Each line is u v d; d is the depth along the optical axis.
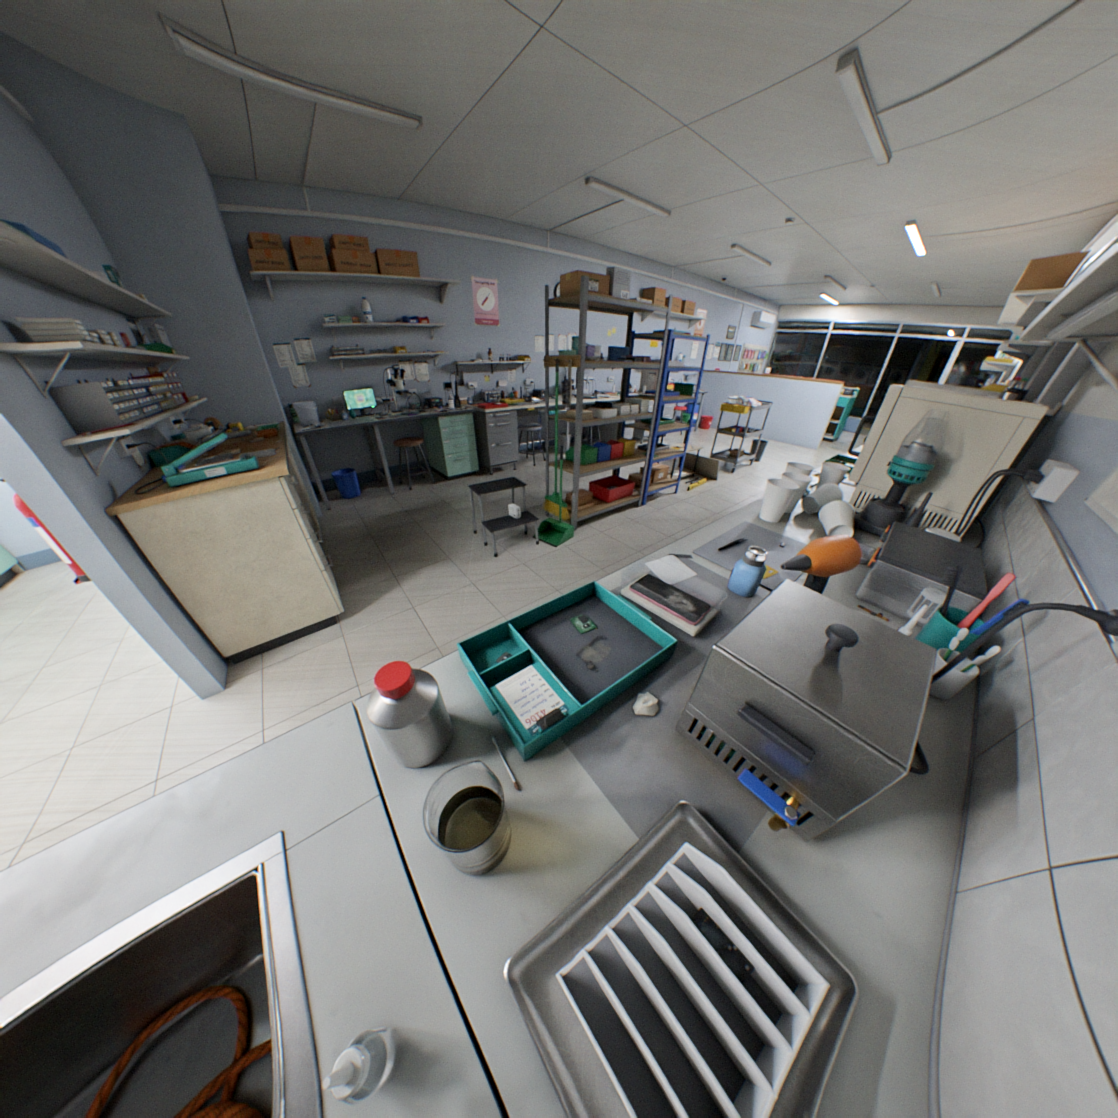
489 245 3.387
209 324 1.964
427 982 0.227
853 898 0.263
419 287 3.203
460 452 3.697
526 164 2.268
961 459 0.759
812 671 0.284
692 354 6.306
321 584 1.626
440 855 0.303
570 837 0.318
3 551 2.080
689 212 3.035
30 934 0.225
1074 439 0.602
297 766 0.368
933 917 0.244
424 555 2.408
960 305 5.124
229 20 1.093
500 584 2.108
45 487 0.788
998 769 0.306
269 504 1.332
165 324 1.821
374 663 1.559
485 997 0.221
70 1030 0.218
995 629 0.269
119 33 1.146
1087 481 0.469
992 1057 0.166
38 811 0.914
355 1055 0.161
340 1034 0.198
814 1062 0.183
